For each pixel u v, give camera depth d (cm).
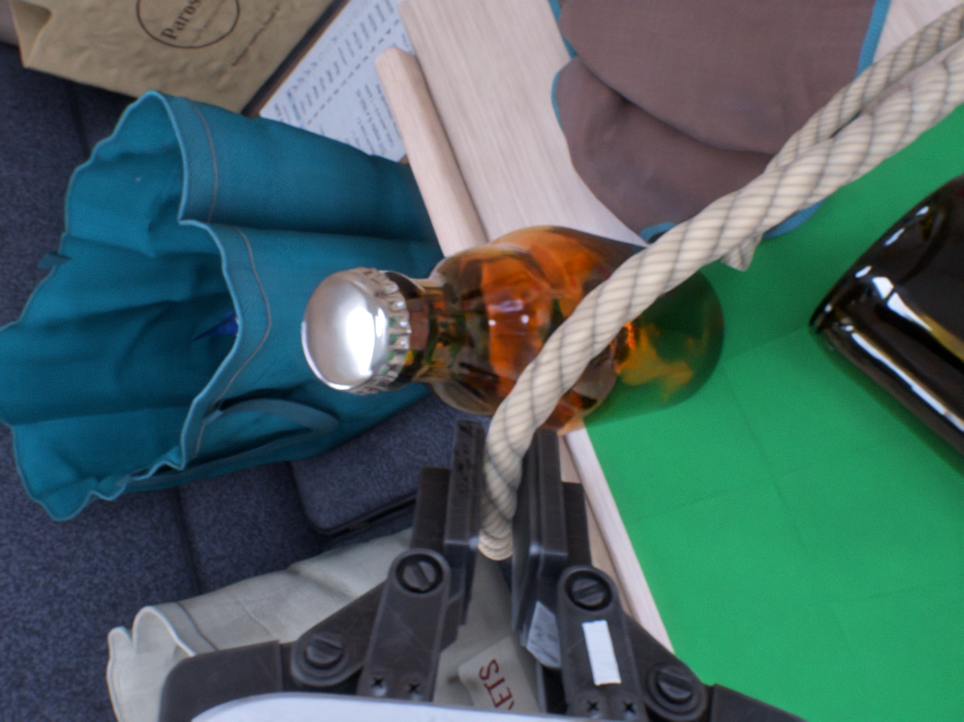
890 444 26.5
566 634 12.6
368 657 11.9
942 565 25.6
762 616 29.5
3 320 75.4
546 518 14.5
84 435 69.4
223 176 43.7
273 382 49.6
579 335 14.6
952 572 25.5
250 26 82.6
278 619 51.7
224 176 43.8
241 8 79.7
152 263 65.3
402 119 38.9
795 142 26.3
